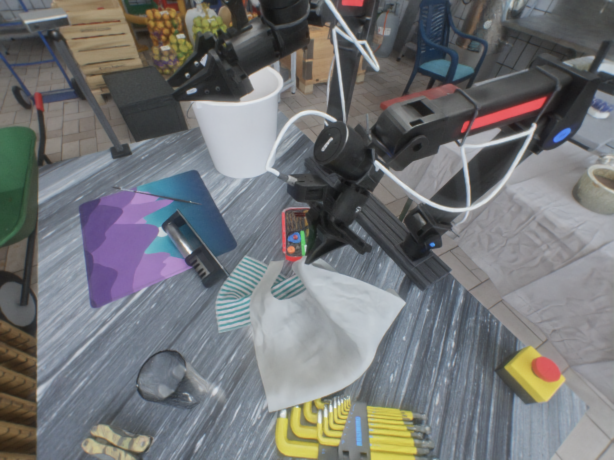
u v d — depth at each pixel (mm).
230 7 318
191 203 797
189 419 472
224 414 479
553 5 2489
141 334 559
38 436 449
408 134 345
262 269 667
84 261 661
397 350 561
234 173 859
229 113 687
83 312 582
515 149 442
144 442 436
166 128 2111
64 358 524
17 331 851
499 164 460
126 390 496
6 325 820
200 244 706
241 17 345
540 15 2445
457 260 1661
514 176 978
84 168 877
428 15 2456
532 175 987
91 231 717
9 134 1378
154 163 908
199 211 778
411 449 432
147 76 2153
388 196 1999
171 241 708
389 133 364
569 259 850
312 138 2441
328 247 451
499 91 362
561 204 894
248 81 322
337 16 370
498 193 971
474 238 1124
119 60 2653
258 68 377
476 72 2566
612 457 1085
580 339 911
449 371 539
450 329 593
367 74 3407
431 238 564
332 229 414
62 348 536
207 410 482
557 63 372
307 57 2689
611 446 1108
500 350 569
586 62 1773
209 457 442
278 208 802
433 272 655
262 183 868
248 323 581
